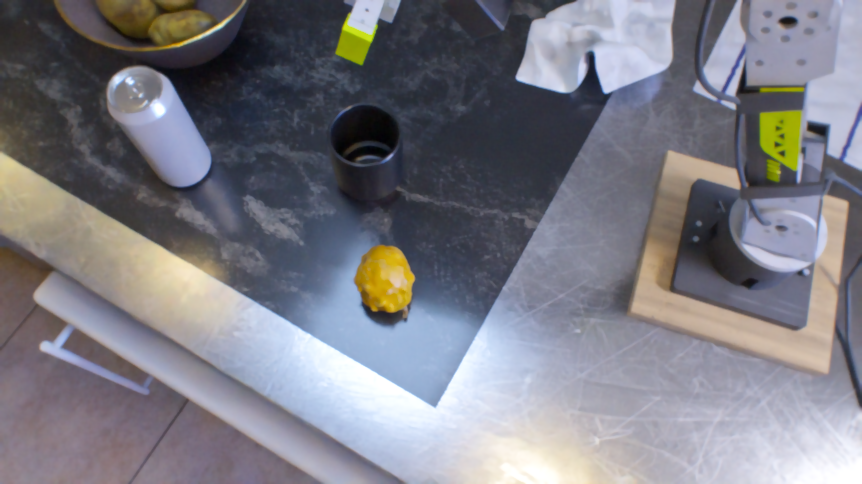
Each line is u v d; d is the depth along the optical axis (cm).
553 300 75.4
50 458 154.8
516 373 72.4
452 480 68.3
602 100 85.1
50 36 88.3
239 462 154.7
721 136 83.4
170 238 77.8
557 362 72.8
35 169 81.0
